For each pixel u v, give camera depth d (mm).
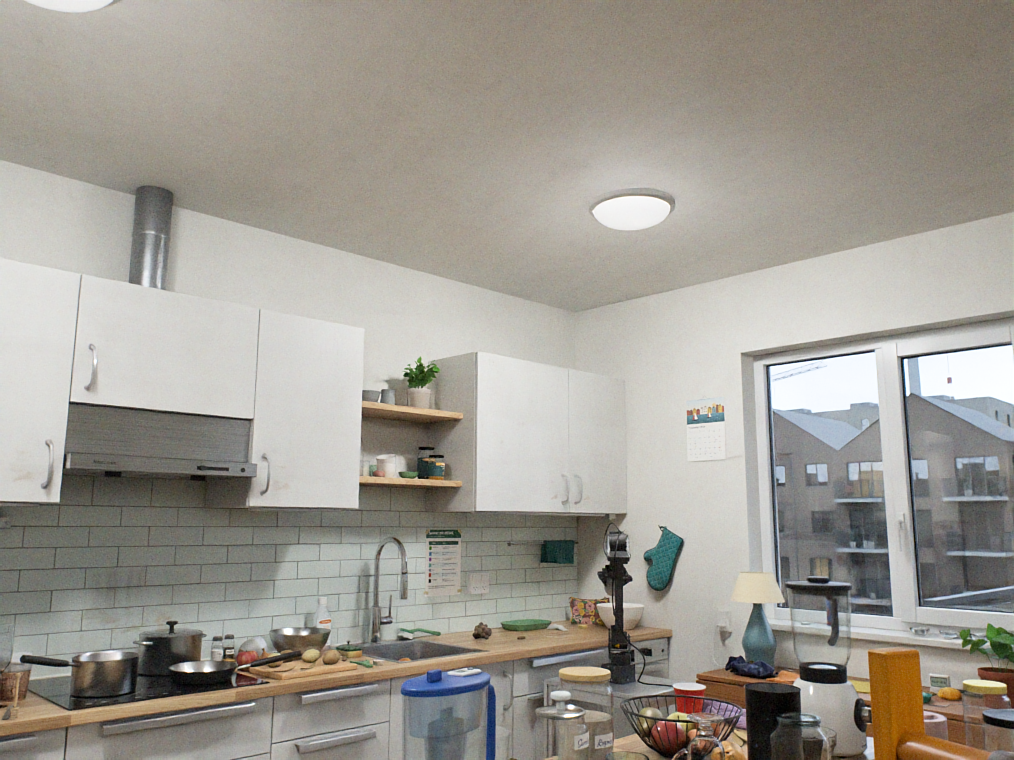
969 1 1912
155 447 2707
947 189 2982
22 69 2229
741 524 3851
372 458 3685
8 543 2668
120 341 2647
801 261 3793
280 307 3455
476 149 2688
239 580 3186
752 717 1548
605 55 2143
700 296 4161
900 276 3466
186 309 2809
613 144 2646
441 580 3858
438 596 3837
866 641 3389
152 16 1990
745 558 3816
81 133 2595
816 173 2854
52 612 2733
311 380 3111
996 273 3207
